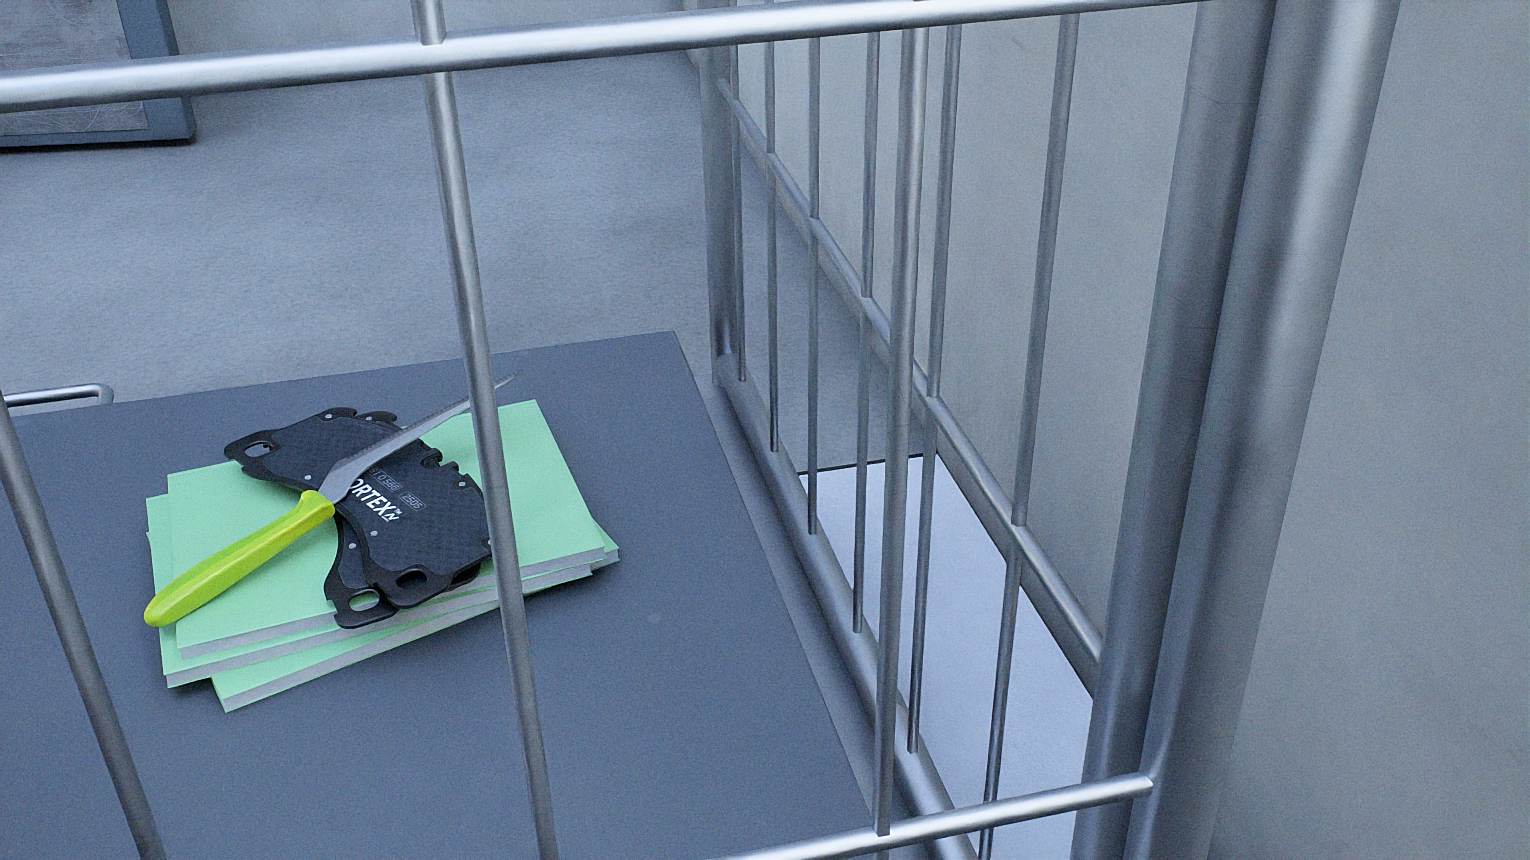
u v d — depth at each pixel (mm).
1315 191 317
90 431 963
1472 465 601
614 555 833
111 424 970
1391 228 630
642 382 1005
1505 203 560
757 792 682
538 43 267
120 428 965
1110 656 442
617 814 672
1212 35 336
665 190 1810
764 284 1587
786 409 1366
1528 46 537
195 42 2106
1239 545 371
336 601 752
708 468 913
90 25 1859
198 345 1491
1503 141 557
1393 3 298
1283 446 355
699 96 2098
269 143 1969
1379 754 696
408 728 722
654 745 709
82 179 1872
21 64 1879
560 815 672
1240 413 351
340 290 1592
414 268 1635
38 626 794
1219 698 399
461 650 771
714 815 671
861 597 790
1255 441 353
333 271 1632
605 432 951
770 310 902
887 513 350
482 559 766
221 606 763
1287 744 779
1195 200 356
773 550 919
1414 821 676
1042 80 966
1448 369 607
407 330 1511
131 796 338
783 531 935
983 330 1144
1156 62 812
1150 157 835
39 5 1841
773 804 676
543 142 1955
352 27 2148
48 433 961
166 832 668
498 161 1900
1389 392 648
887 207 1346
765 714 726
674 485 898
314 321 1531
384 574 755
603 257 1651
